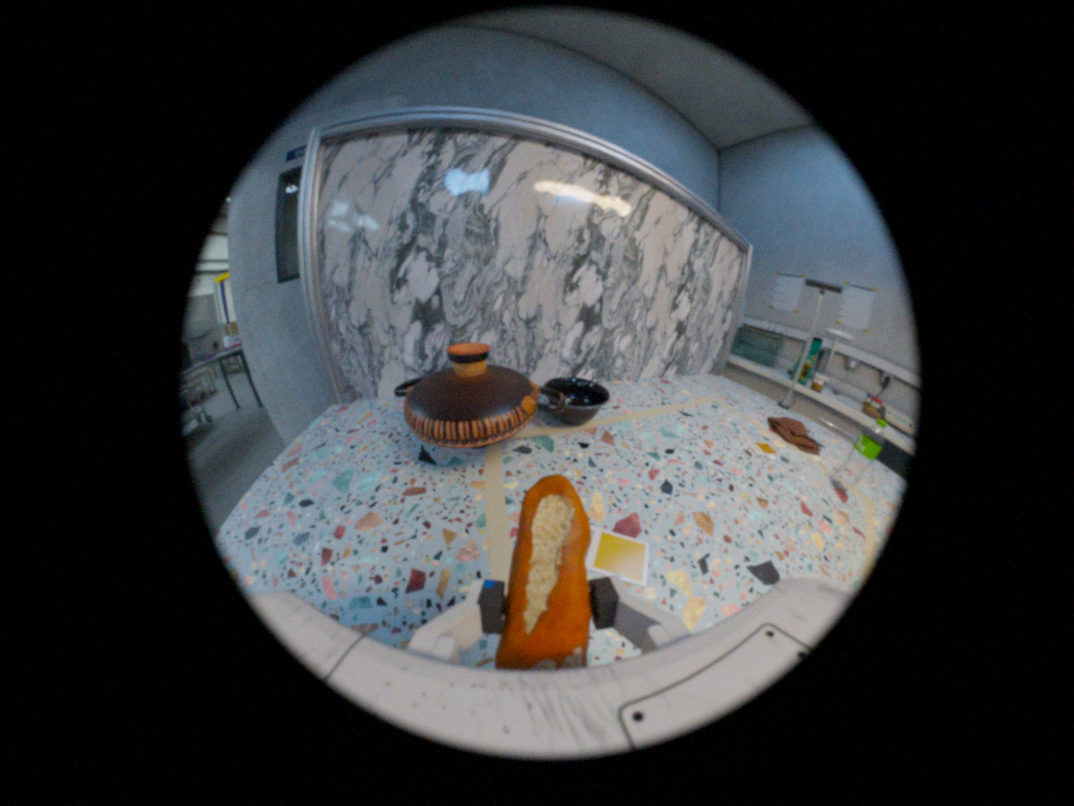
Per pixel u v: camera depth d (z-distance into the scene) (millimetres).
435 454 325
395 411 431
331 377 378
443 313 464
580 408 387
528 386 342
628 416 506
